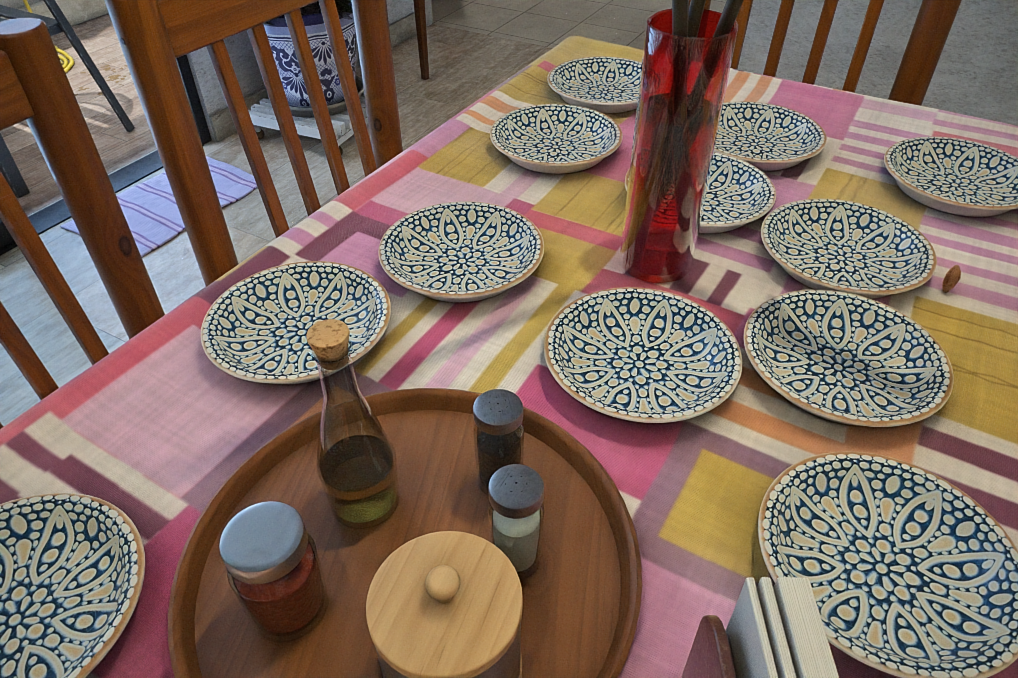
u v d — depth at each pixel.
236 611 0.557
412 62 3.377
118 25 0.894
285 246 0.929
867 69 2.740
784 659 0.383
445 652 0.429
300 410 0.728
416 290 0.824
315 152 2.734
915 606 0.564
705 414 0.721
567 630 0.544
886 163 1.032
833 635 0.522
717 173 1.050
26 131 2.879
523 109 1.170
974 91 2.609
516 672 0.486
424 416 0.704
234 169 2.627
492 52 3.462
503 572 0.467
